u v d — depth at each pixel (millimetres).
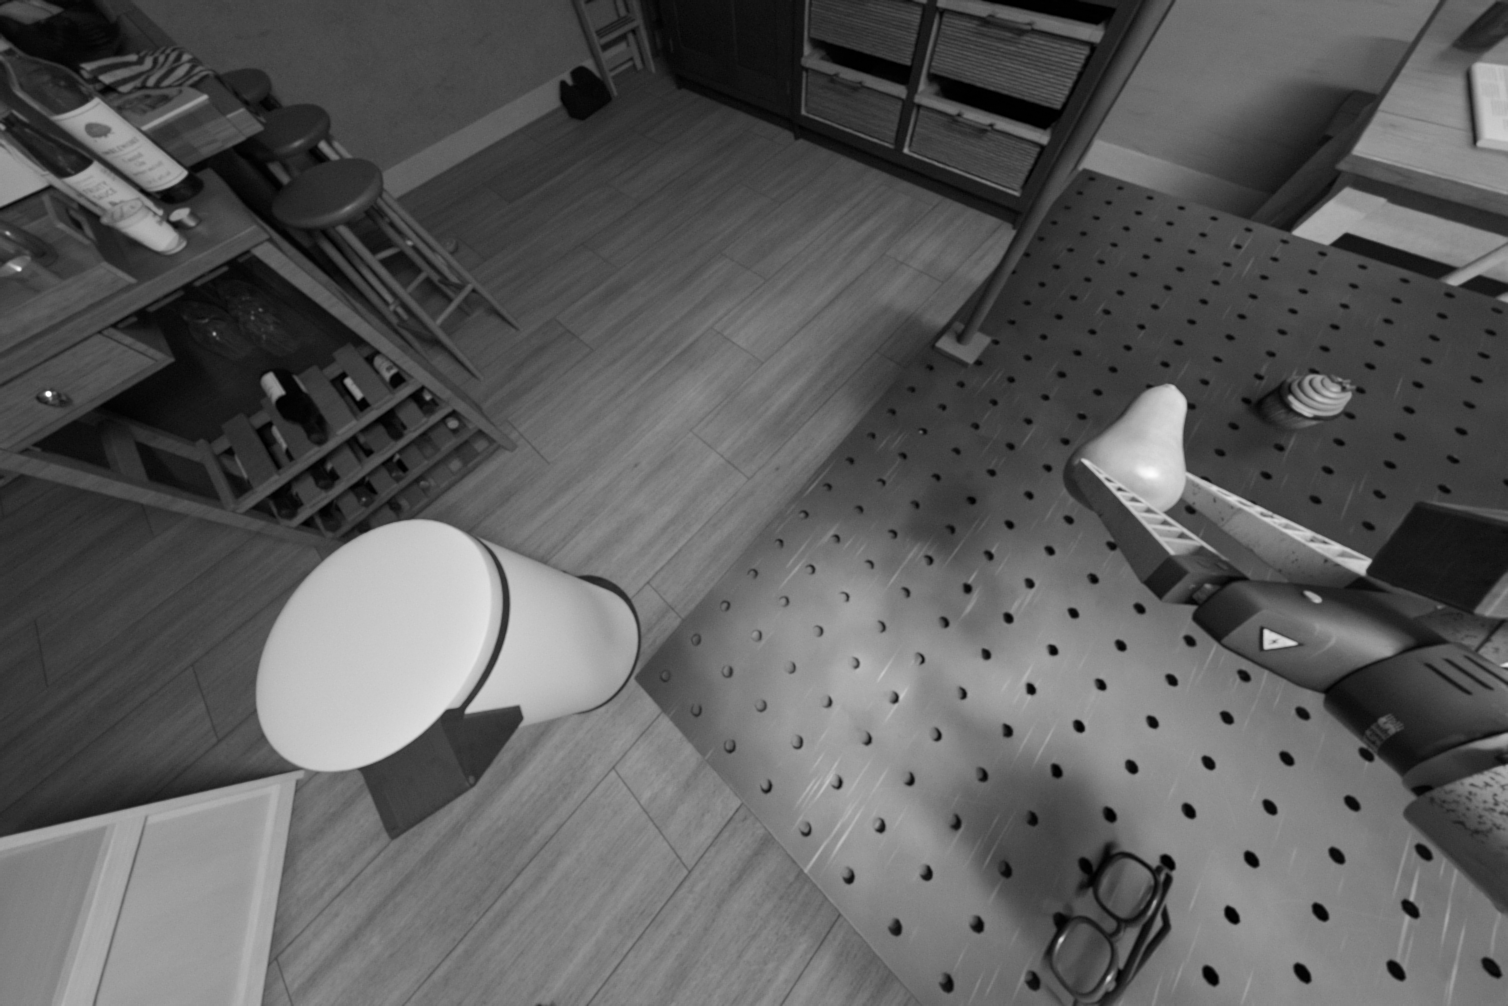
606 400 1595
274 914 996
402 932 977
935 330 1606
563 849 1019
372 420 1118
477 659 568
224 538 1475
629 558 1320
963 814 386
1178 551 222
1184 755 390
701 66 2319
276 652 584
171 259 729
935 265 1754
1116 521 251
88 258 736
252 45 1722
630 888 977
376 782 521
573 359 1698
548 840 1029
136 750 1198
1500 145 723
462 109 2307
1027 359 603
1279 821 366
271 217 2038
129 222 678
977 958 345
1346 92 1355
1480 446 489
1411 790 148
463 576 609
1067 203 724
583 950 938
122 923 798
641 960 923
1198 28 1463
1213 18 1429
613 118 2493
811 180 2074
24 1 963
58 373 703
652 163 2255
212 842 945
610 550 1336
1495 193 692
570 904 974
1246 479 495
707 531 1336
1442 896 338
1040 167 1573
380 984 942
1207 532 473
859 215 1931
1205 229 671
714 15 2063
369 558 631
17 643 1370
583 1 2278
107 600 1410
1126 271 648
